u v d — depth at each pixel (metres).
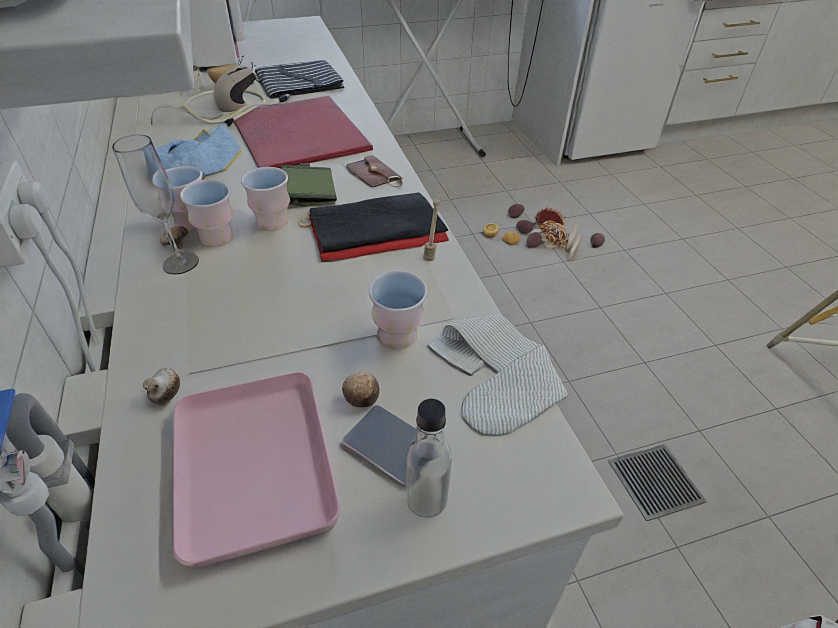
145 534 0.601
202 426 0.699
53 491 0.598
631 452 1.728
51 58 0.202
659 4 2.550
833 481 1.664
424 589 0.593
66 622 0.538
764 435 1.779
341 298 0.878
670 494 1.621
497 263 2.403
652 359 2.010
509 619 0.755
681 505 1.597
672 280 2.334
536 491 0.644
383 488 0.644
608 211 2.707
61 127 0.955
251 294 0.882
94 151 1.127
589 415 1.828
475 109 3.305
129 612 0.545
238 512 0.618
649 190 2.853
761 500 1.616
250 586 0.564
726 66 2.930
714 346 2.060
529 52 3.071
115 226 1.015
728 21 2.754
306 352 0.796
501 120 3.405
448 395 0.743
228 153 1.188
